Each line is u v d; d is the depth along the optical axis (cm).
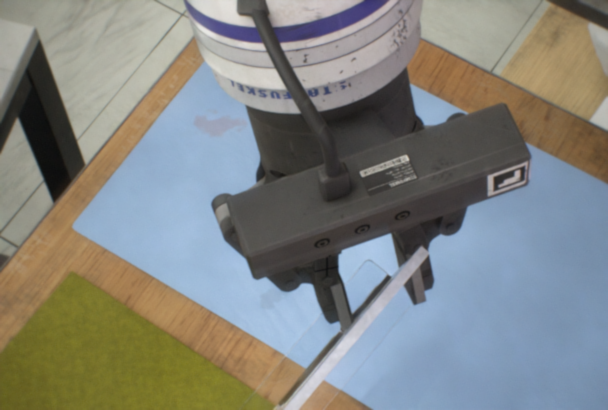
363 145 65.8
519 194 107.2
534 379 100.8
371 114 67.5
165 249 106.5
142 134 111.0
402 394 100.7
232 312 104.1
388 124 69.4
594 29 170.6
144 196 108.6
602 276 104.0
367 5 63.0
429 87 111.7
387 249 105.6
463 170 64.3
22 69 126.4
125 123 111.5
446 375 101.2
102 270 106.1
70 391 101.7
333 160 61.2
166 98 112.4
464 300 103.6
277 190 64.6
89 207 108.4
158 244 106.8
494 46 208.2
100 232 107.4
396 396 100.7
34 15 214.3
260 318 103.8
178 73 113.3
